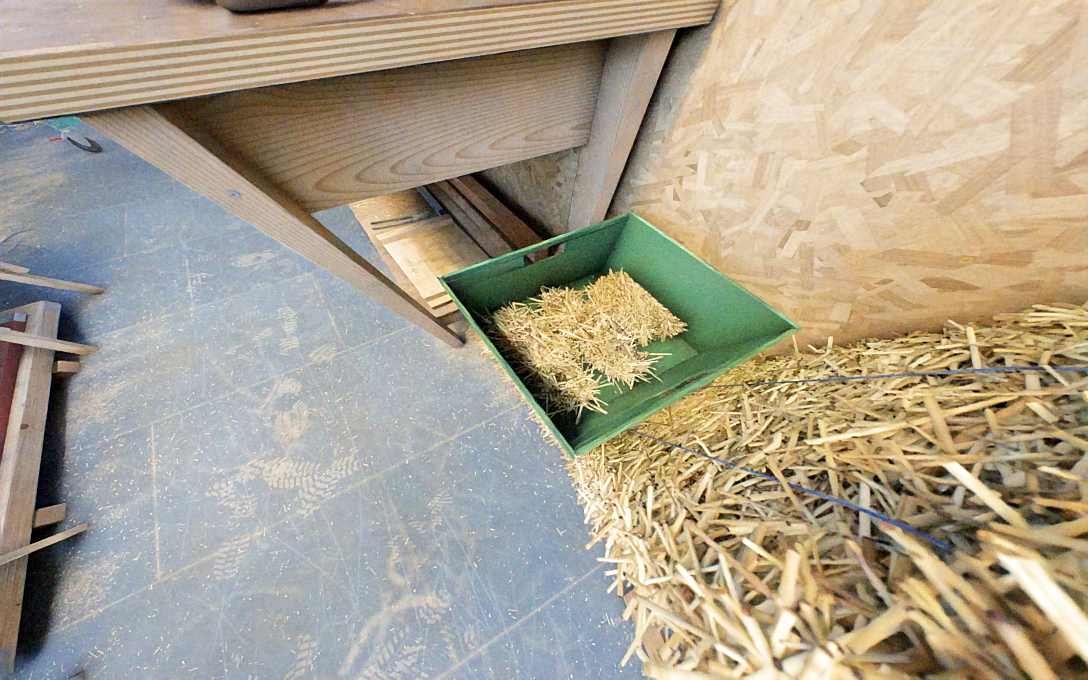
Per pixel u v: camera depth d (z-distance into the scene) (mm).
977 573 72
